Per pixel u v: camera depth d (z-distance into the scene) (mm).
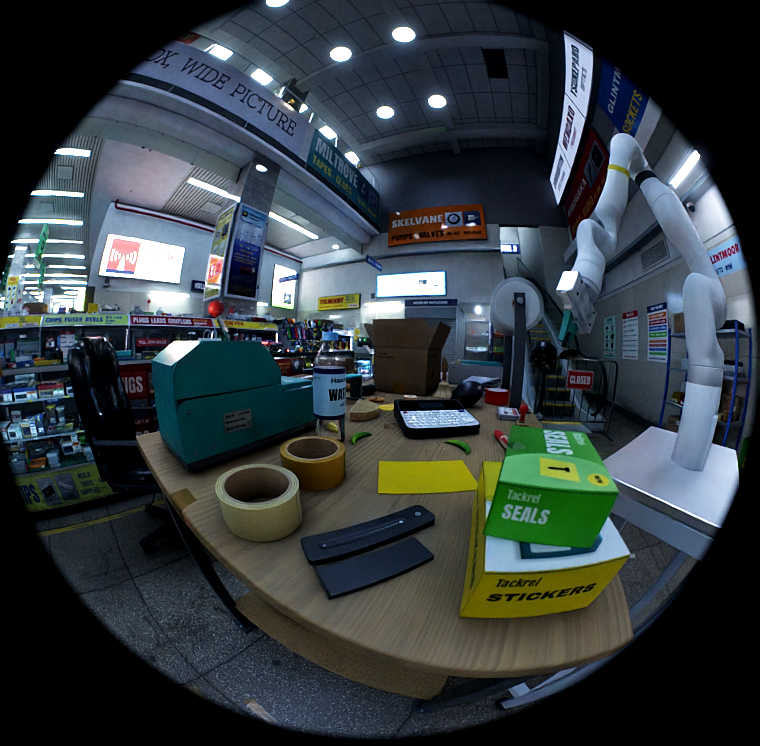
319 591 131
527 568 88
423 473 353
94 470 609
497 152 5801
